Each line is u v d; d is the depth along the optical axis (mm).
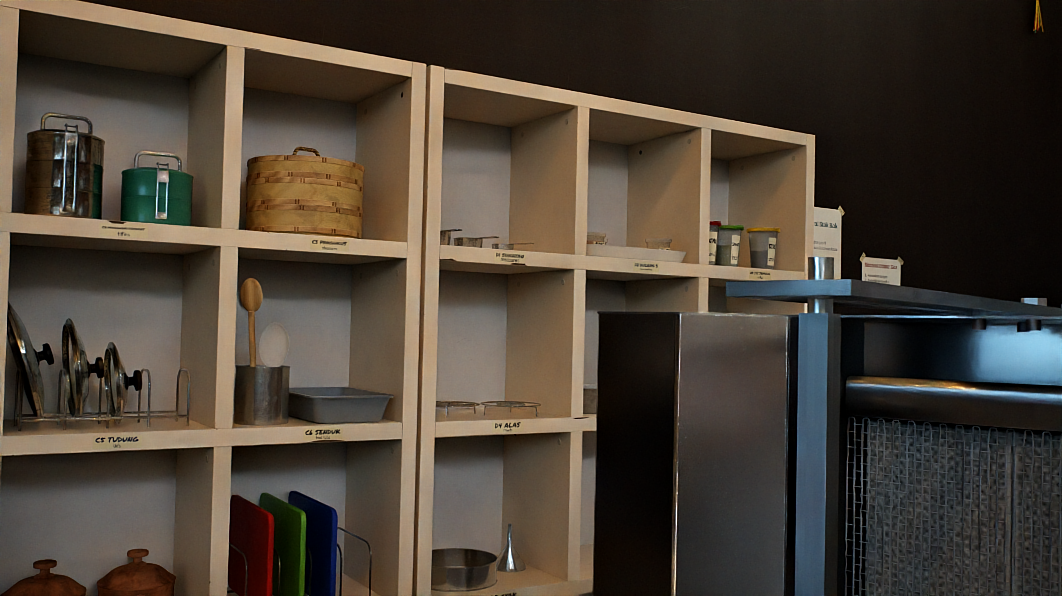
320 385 2359
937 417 602
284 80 2205
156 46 1957
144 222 1924
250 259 2273
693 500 643
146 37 1897
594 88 2821
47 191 1825
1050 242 4059
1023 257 3954
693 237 2613
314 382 2351
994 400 581
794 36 3264
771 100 3203
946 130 3696
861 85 3441
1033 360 701
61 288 2060
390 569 2151
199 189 2088
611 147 2837
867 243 3447
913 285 3580
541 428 2318
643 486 658
